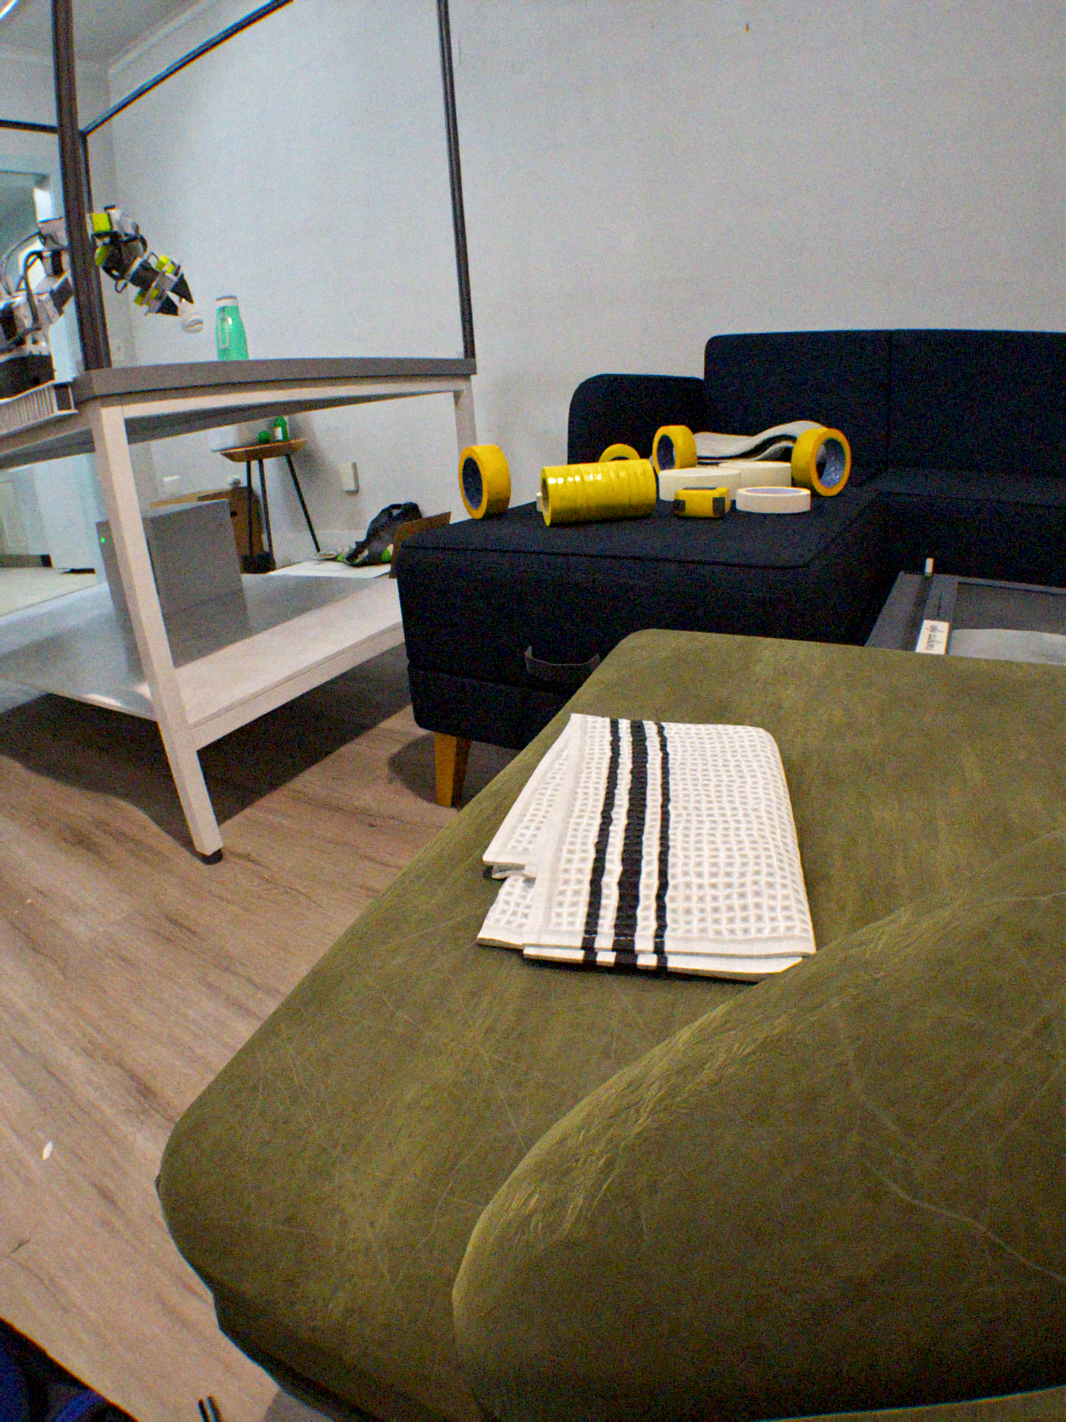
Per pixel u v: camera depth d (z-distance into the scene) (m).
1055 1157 0.058
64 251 1.091
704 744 0.398
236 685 1.112
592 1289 0.101
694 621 0.783
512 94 2.035
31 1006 0.755
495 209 2.233
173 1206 0.194
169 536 1.594
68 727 1.618
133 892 0.981
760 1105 0.091
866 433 1.746
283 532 3.249
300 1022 0.250
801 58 1.623
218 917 0.924
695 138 1.859
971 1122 0.066
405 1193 0.184
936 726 0.438
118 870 1.036
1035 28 1.300
